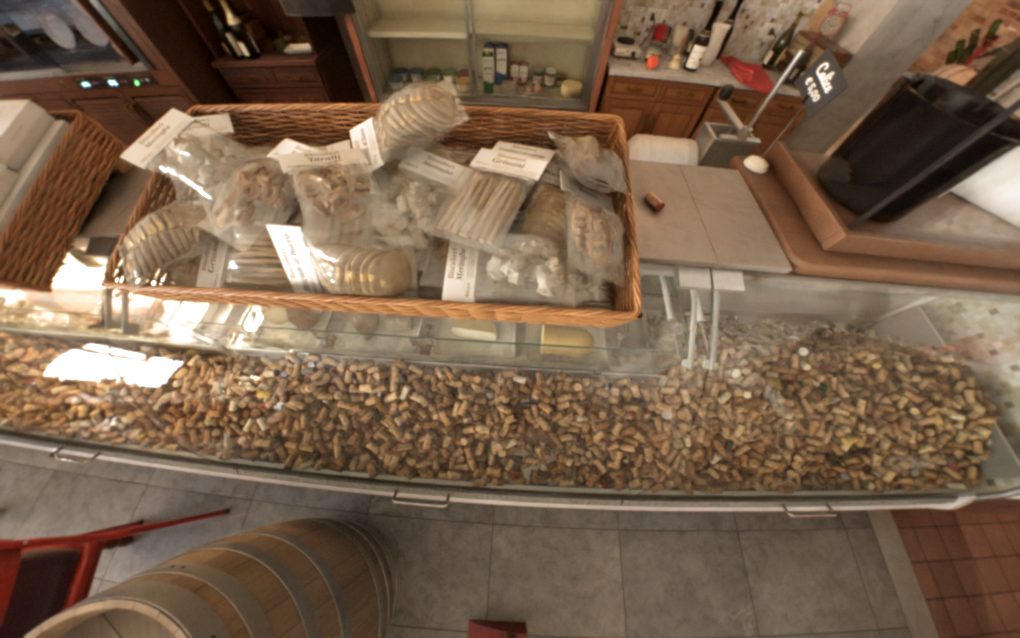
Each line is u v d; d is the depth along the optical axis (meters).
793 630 1.090
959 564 1.183
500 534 1.262
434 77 1.857
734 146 0.762
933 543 1.229
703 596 1.154
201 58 1.621
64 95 1.582
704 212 0.630
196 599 0.504
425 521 1.279
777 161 0.689
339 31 1.798
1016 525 1.253
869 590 1.149
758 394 0.858
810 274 0.572
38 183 0.493
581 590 1.166
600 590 1.167
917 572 1.175
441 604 1.134
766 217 0.629
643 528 1.279
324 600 0.684
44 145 0.511
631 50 1.641
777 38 1.687
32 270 0.496
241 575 0.597
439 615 1.115
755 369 0.918
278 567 0.663
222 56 1.650
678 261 0.563
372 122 0.493
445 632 1.089
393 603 1.041
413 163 0.486
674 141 0.808
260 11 1.694
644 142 0.803
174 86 1.560
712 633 1.092
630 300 0.457
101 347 0.966
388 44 1.830
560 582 1.179
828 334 1.133
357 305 0.450
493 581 1.177
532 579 1.183
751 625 1.102
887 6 1.271
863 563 1.199
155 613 0.458
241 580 0.587
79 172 0.555
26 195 0.481
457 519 1.287
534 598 1.151
